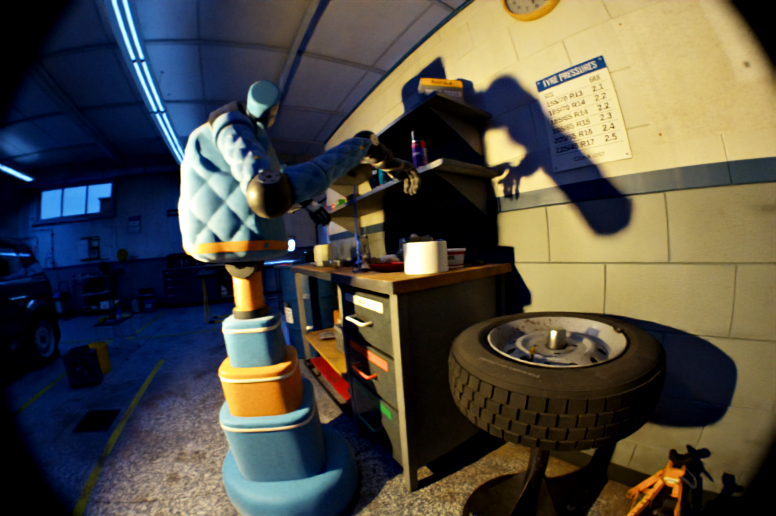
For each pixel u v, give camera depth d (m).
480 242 1.205
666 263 0.559
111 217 3.986
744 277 0.344
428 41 1.322
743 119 0.280
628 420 0.299
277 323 0.806
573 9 0.617
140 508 0.454
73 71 1.322
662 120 0.500
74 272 3.398
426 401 0.854
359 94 4.039
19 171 1.809
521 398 0.378
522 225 1.009
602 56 0.596
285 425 0.692
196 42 1.976
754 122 0.252
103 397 1.091
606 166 0.693
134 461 0.684
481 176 1.069
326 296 2.315
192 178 0.584
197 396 1.437
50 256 2.971
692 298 0.485
